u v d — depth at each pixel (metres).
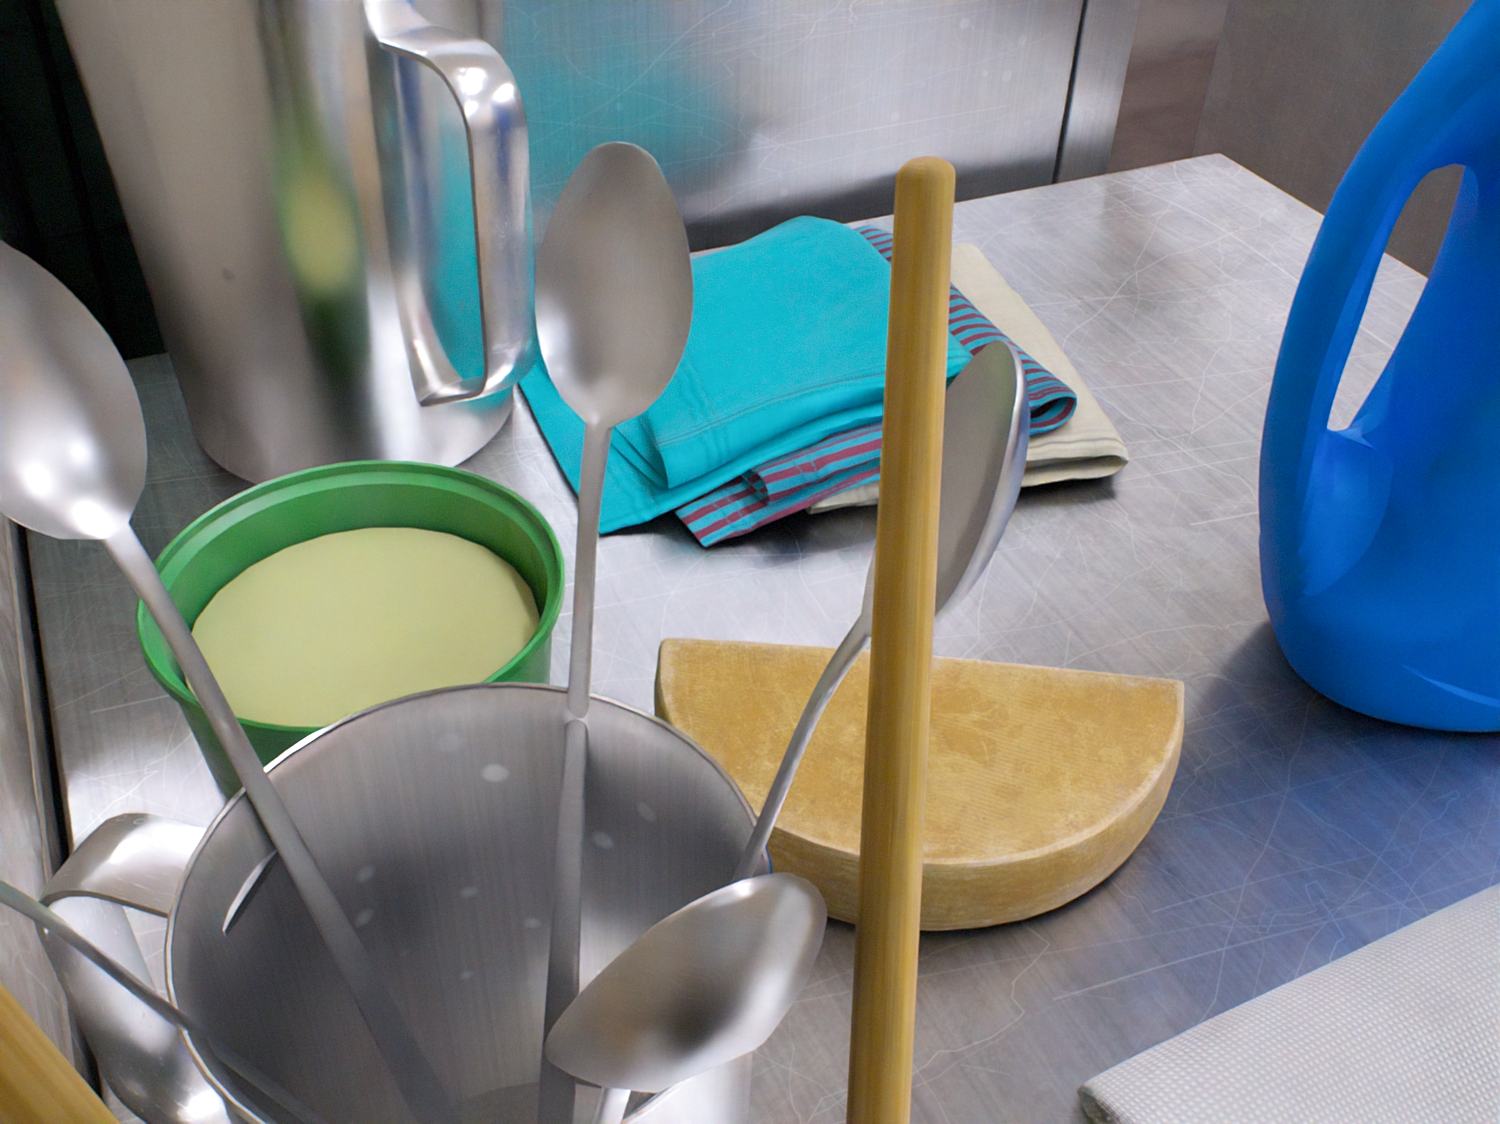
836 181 0.647
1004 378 0.165
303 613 0.389
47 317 0.189
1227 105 2.231
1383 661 0.386
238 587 0.389
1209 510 0.482
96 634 0.420
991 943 0.346
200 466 0.484
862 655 0.379
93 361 0.194
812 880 0.340
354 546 0.405
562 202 0.215
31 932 0.301
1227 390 0.540
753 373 0.496
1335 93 2.034
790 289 0.537
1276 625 0.412
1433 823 0.379
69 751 0.385
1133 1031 0.329
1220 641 0.432
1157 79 3.080
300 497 0.399
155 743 0.388
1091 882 0.350
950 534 0.180
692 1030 0.112
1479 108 0.311
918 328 0.101
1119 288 0.598
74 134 0.966
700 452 0.461
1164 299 0.592
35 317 0.188
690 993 0.109
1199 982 0.339
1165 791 0.359
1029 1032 0.328
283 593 0.391
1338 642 0.388
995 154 0.676
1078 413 0.498
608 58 0.567
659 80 0.581
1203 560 0.461
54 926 0.167
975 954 0.343
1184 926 0.351
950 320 0.529
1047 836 0.336
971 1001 0.333
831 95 0.620
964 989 0.336
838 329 0.512
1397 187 0.324
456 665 0.375
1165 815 0.378
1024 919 0.352
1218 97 2.244
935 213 0.097
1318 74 2.053
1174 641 0.431
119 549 0.195
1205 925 0.352
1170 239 0.634
